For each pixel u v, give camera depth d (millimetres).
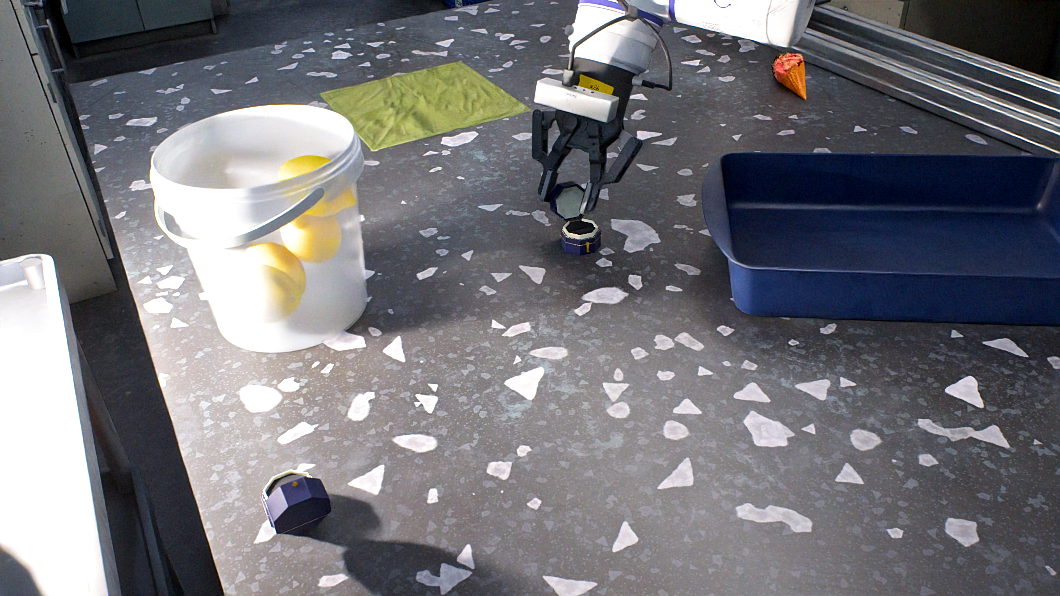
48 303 943
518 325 929
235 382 870
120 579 1096
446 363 881
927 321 897
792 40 941
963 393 813
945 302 874
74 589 671
